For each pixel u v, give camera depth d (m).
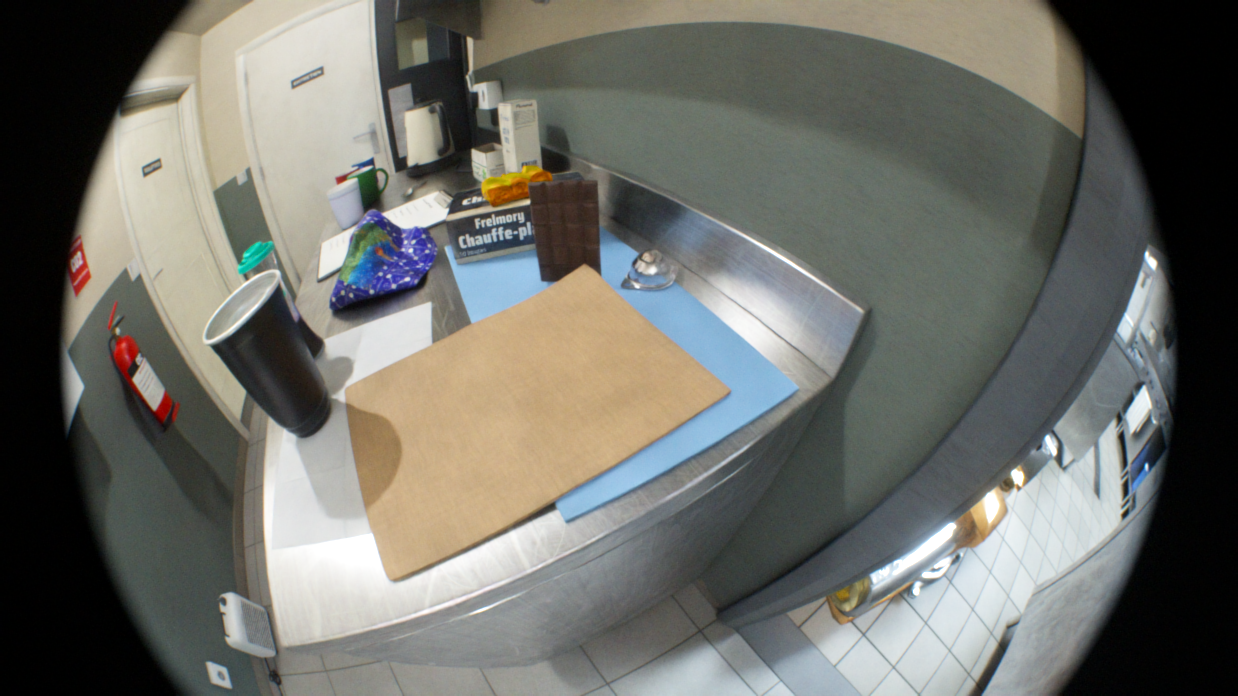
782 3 0.180
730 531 0.532
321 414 0.262
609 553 0.251
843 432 0.337
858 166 0.220
